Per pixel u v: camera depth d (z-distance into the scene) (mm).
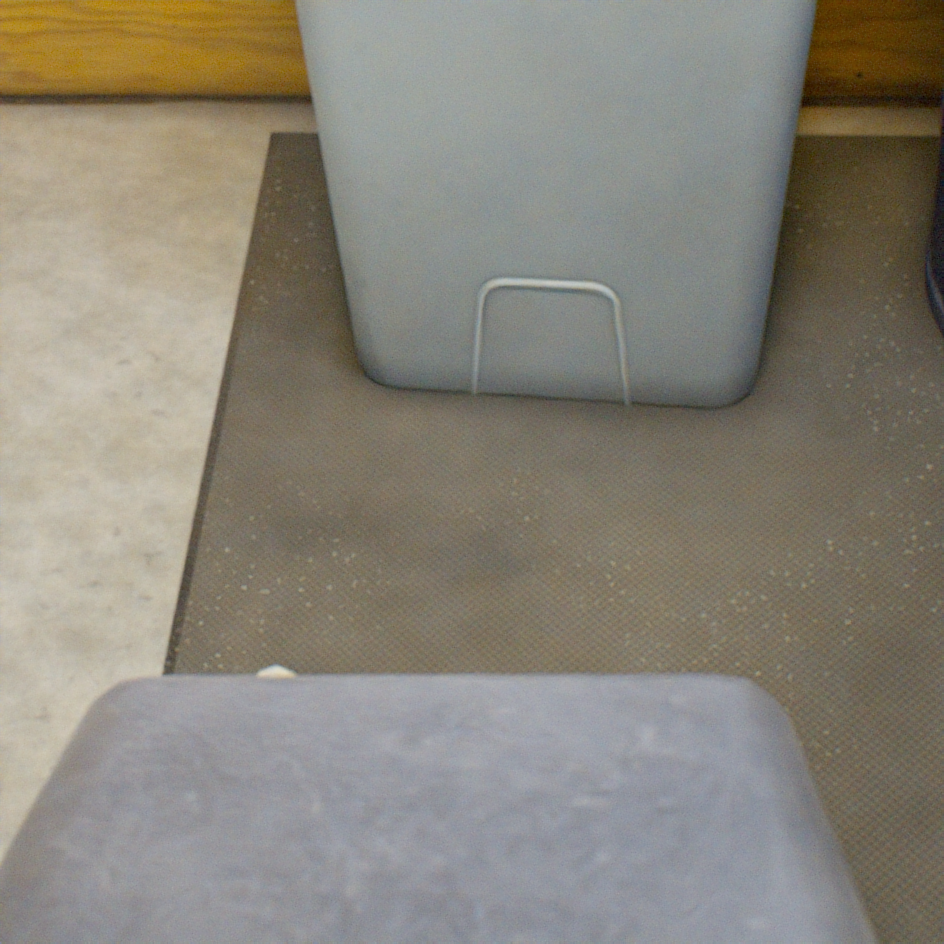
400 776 83
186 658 1873
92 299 2267
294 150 2412
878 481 1943
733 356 1982
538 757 84
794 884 72
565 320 1986
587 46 1756
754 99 1761
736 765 82
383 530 1962
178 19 2444
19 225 2376
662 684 92
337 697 92
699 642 1826
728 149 1804
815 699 1769
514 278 1959
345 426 2069
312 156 2400
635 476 1979
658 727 87
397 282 1994
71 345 2215
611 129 1813
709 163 1819
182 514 2016
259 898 72
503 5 1743
